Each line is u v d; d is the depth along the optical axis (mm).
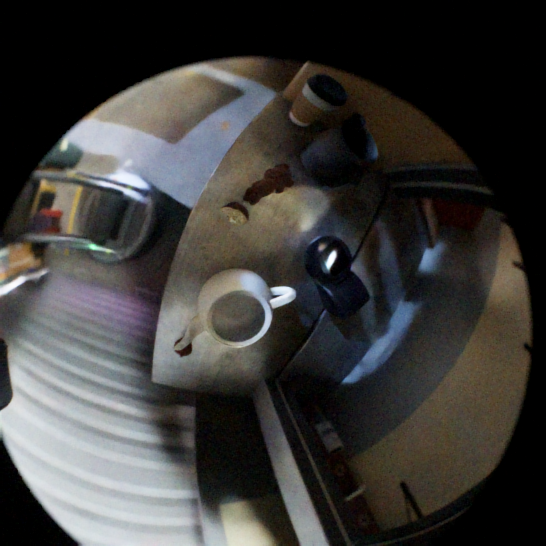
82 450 165
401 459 290
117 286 794
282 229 229
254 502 319
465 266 205
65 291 467
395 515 159
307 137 127
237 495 326
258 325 290
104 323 547
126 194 380
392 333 506
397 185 168
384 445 378
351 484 329
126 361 482
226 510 268
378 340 562
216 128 397
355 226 245
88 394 291
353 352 484
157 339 280
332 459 432
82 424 214
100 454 195
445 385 256
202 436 404
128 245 526
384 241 276
